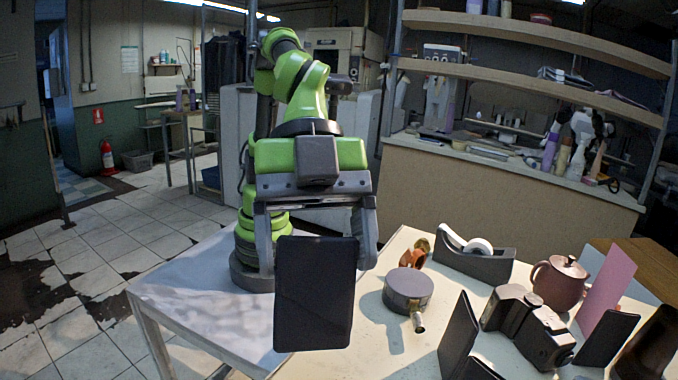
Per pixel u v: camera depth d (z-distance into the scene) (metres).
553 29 1.110
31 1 1.657
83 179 3.551
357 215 0.257
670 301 0.570
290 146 0.241
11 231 2.150
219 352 0.544
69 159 3.815
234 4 3.761
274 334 0.239
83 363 1.153
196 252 0.814
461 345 0.278
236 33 2.576
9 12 1.524
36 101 2.112
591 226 1.336
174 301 0.626
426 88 3.266
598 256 0.898
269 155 0.237
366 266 0.246
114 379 1.119
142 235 2.312
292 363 0.331
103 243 2.145
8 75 1.775
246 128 2.482
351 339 0.370
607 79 2.742
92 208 2.724
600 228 1.306
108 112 3.607
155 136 4.418
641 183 2.874
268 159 0.236
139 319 0.682
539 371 0.309
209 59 2.482
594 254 0.919
